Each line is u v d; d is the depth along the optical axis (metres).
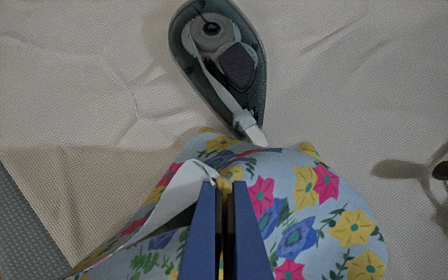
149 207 0.356
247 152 0.354
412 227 0.376
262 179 0.281
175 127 0.399
